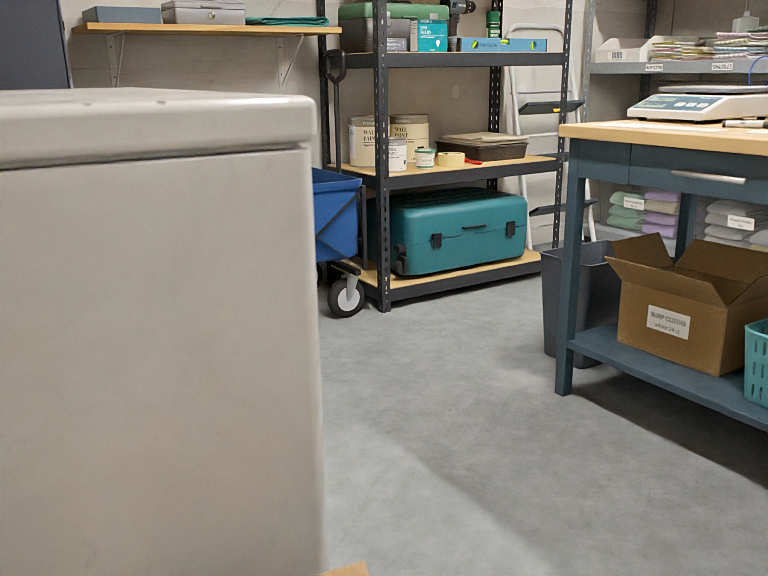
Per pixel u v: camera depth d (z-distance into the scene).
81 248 0.793
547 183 3.700
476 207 2.900
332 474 1.650
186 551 0.957
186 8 2.350
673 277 1.694
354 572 0.957
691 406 1.953
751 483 1.590
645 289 1.848
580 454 1.719
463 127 3.333
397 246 2.771
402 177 2.639
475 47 2.736
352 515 1.497
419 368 2.228
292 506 1.031
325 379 2.159
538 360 2.275
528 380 2.131
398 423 1.883
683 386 1.679
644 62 3.285
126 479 0.888
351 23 2.688
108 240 0.806
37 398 0.808
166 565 0.947
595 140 1.765
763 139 1.394
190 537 0.955
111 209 0.800
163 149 0.818
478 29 3.244
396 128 2.921
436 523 1.466
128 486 0.891
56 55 2.145
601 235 3.677
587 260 2.356
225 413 0.937
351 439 1.805
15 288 0.768
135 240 0.822
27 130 0.737
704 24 3.524
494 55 2.723
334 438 1.812
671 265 2.008
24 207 0.753
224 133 0.846
